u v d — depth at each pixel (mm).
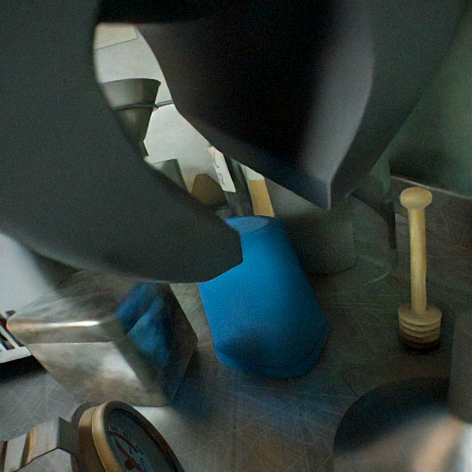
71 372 143
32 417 156
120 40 700
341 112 51
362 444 94
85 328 124
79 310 131
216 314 154
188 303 253
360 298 210
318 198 84
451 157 253
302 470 106
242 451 118
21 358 217
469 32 187
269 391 147
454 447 71
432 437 76
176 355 165
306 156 67
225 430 129
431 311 149
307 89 53
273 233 139
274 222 149
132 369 135
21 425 152
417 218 127
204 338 201
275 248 139
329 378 147
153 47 87
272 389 148
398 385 115
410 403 91
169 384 151
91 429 87
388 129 62
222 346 166
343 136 55
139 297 145
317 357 161
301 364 152
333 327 186
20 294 178
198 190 653
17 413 161
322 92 51
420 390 97
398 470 79
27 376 194
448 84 226
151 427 117
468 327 62
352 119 51
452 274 214
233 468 112
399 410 92
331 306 208
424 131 281
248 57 58
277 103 63
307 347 155
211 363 176
